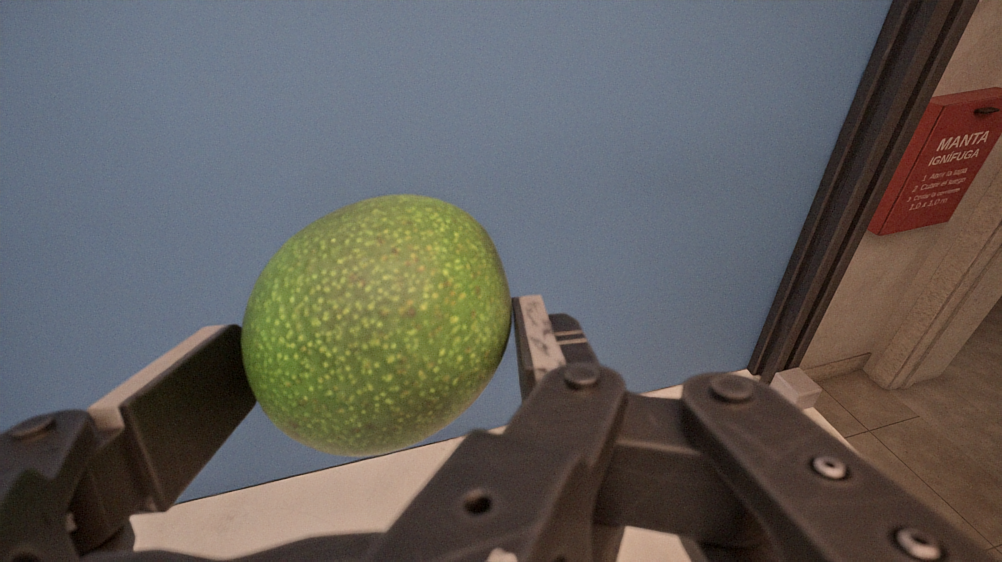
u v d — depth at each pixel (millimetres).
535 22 250
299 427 91
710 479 58
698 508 60
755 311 437
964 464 1252
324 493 407
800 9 280
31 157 233
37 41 208
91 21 209
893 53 298
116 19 210
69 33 209
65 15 205
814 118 327
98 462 71
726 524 59
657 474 61
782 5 276
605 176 316
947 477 1227
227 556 369
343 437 89
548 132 288
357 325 79
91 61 217
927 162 981
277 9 221
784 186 357
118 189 251
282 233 287
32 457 62
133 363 316
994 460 1256
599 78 276
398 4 231
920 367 1398
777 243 391
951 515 1151
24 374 302
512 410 440
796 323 412
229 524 390
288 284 85
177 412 87
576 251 347
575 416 59
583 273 361
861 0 285
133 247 271
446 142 277
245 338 93
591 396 63
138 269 279
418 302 80
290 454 404
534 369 74
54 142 232
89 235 261
